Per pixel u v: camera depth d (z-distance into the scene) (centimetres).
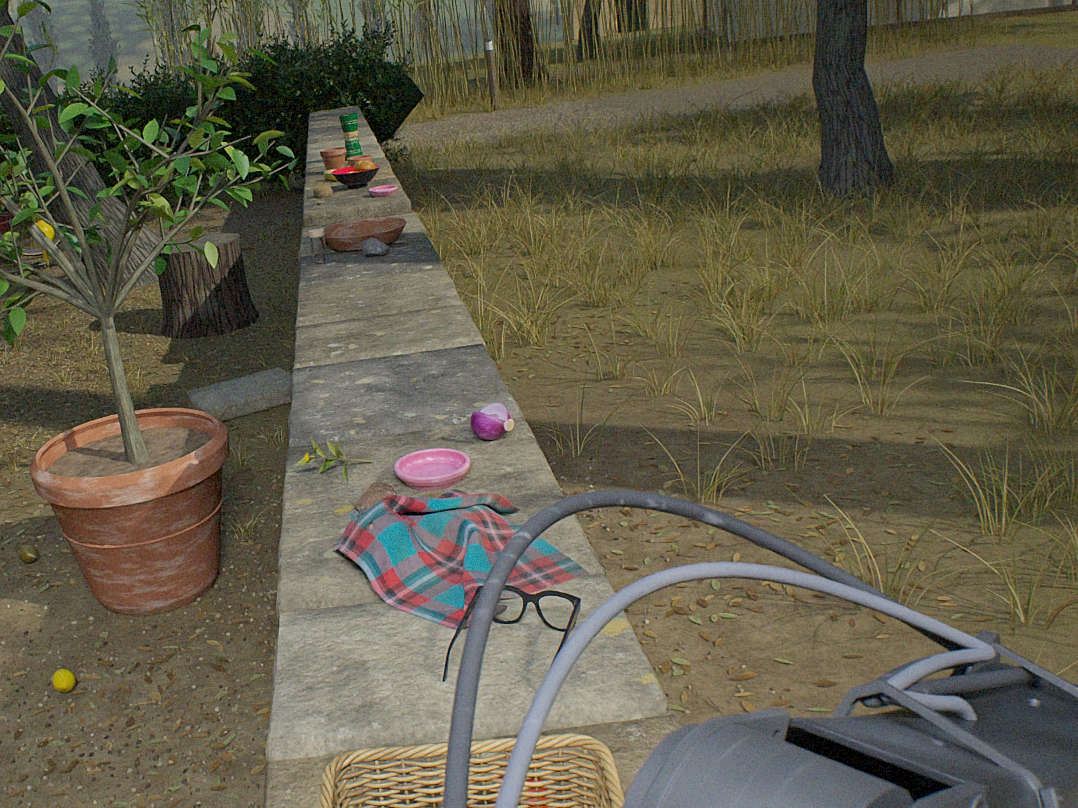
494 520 161.2
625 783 106.6
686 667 241.7
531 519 33.3
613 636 131.6
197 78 260.1
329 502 181.9
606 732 114.5
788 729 29.6
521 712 120.2
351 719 124.0
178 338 586.5
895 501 296.7
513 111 1465.3
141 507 286.4
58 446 320.3
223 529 349.3
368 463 195.3
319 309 305.6
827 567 37.7
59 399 512.2
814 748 31.2
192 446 311.2
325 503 181.8
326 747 121.7
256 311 606.8
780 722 28.6
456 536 157.7
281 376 470.4
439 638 137.3
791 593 262.6
